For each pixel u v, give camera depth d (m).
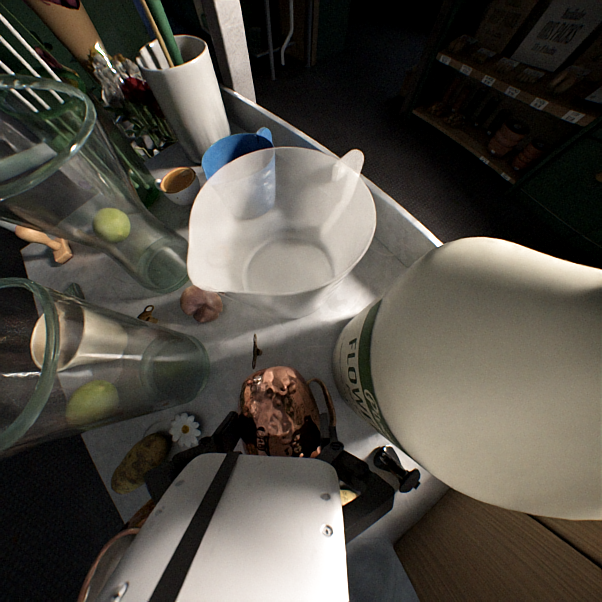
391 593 0.191
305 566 0.059
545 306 0.058
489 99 1.342
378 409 0.112
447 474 0.076
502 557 0.139
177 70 0.216
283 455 0.159
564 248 1.276
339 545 0.068
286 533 0.071
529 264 0.072
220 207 0.338
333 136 1.581
